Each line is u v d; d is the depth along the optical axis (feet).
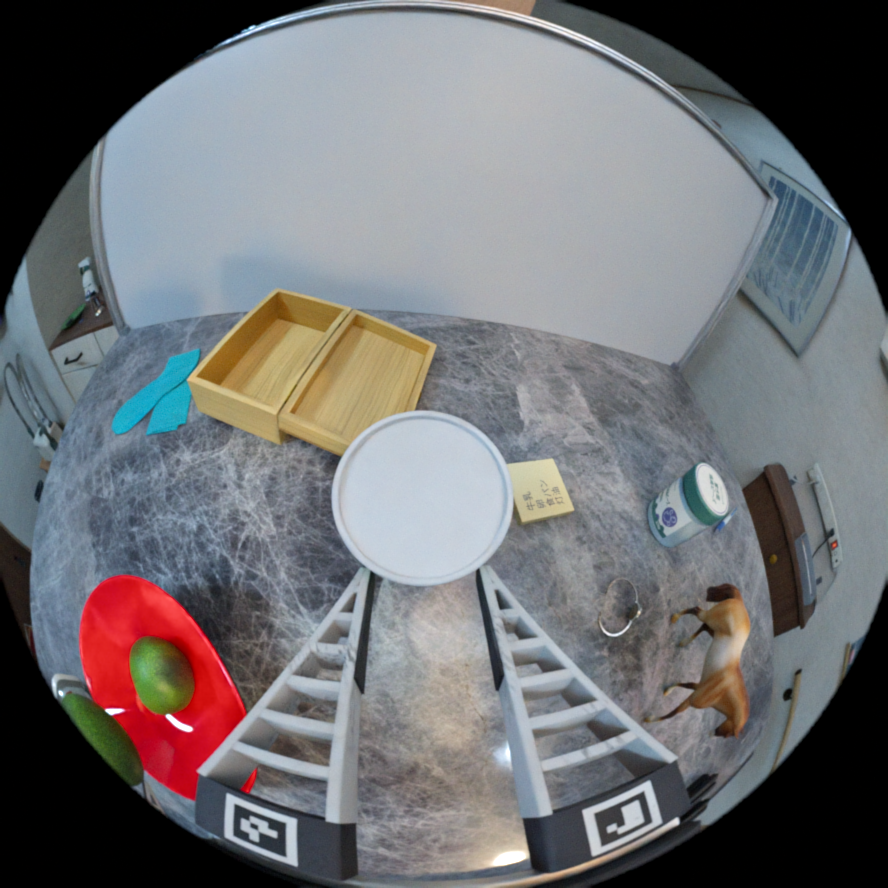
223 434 1.128
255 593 0.831
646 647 0.915
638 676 0.839
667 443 1.624
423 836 0.381
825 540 1.092
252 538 0.932
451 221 1.352
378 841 0.334
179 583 0.755
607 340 2.053
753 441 2.568
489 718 0.733
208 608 0.747
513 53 0.451
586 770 0.589
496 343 1.789
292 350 1.402
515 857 0.278
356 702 0.213
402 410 1.336
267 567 0.892
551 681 0.215
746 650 0.866
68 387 1.718
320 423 1.142
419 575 0.344
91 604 0.376
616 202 1.180
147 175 0.542
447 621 0.916
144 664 0.364
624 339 2.039
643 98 0.503
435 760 0.619
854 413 0.835
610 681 0.829
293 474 1.103
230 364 1.195
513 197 1.233
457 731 0.695
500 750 0.660
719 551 1.238
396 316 1.775
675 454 1.586
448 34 0.348
